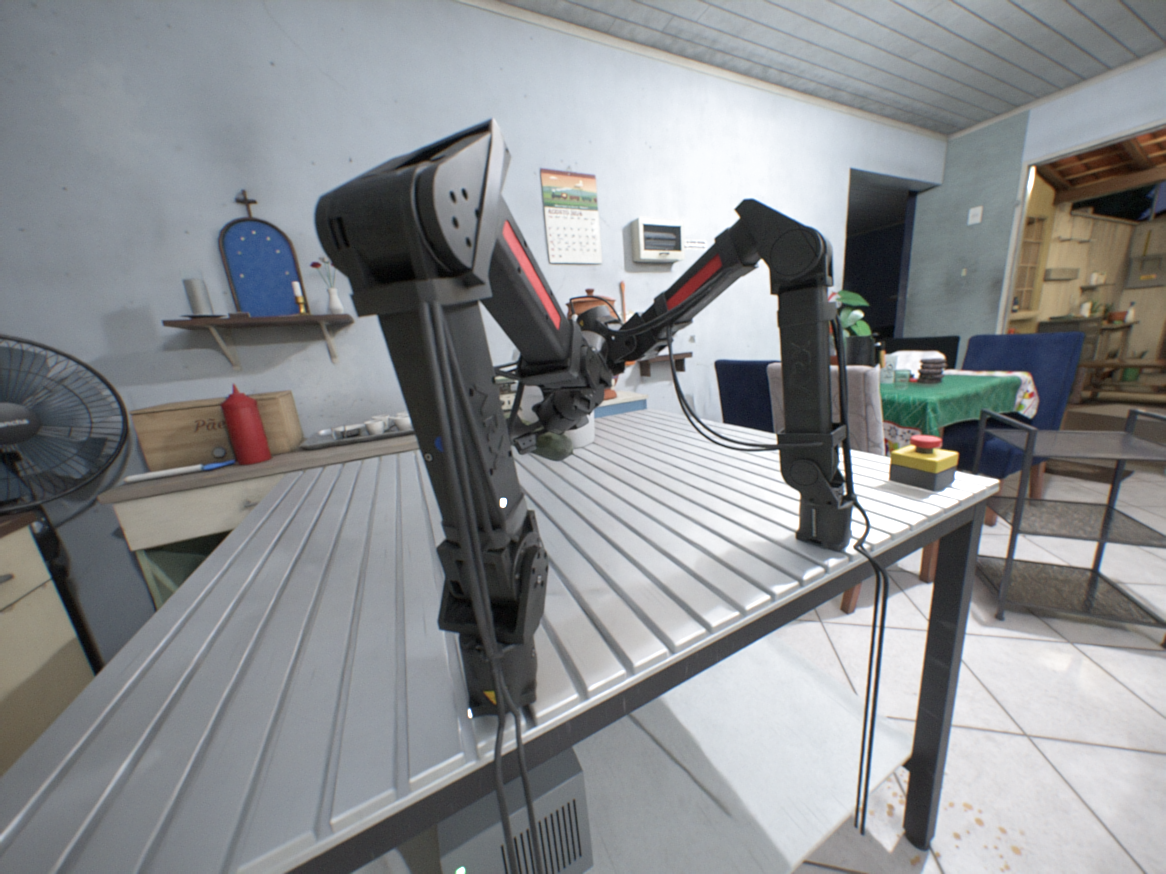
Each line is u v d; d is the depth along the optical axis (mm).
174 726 328
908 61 2158
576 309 1712
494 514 286
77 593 1308
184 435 1143
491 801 609
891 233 5941
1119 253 5504
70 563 1289
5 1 1060
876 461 795
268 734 316
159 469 1129
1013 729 1075
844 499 507
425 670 363
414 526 667
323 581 545
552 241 1818
